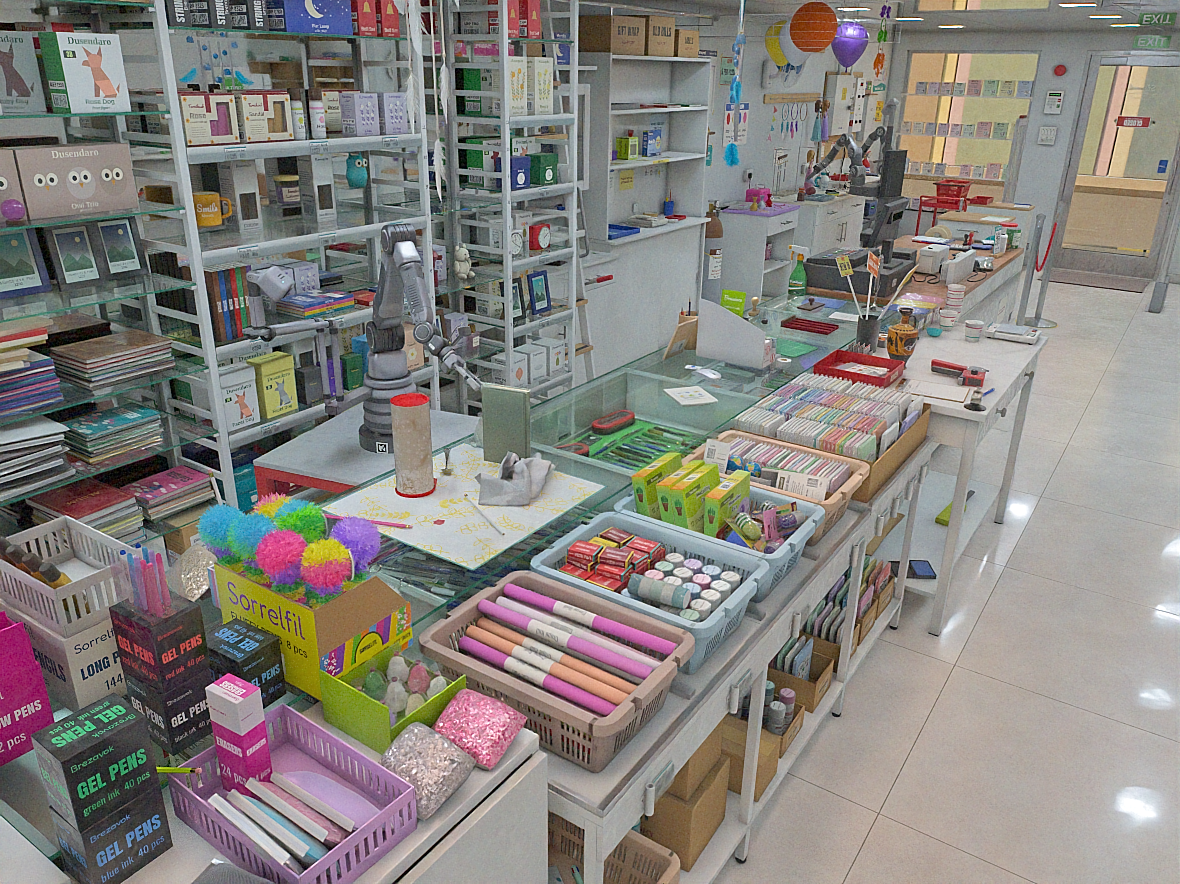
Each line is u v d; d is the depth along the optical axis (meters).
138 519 2.557
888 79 9.663
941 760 2.616
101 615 1.406
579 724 1.470
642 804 1.589
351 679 1.491
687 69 5.952
